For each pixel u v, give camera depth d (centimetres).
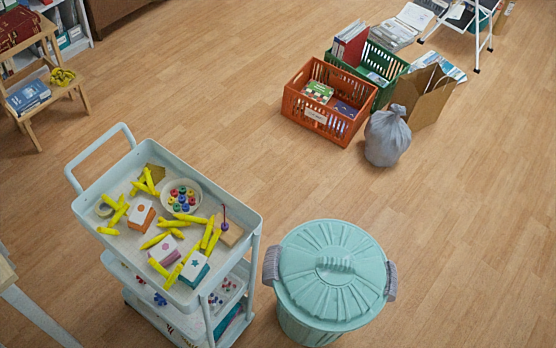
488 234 203.6
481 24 292.5
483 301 183.2
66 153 213.6
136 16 282.4
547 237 204.6
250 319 164.5
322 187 212.8
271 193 208.8
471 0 247.3
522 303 183.2
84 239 187.6
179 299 104.0
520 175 226.9
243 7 294.7
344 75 231.3
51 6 220.2
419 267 191.4
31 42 188.3
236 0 299.3
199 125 229.8
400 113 199.5
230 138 226.1
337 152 225.9
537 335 174.3
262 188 210.0
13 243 182.9
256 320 173.4
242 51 266.6
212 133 227.2
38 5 218.2
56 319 165.8
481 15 286.7
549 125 252.9
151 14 284.4
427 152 230.7
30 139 217.2
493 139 240.8
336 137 224.7
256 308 176.3
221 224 112.4
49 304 169.0
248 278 141.2
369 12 303.4
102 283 176.8
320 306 131.1
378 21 297.7
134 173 123.9
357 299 132.3
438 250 197.0
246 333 170.0
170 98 239.7
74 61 253.6
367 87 228.0
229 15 288.1
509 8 282.7
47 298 170.4
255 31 279.3
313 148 226.2
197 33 274.5
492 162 230.6
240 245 113.6
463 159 230.0
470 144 236.9
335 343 169.8
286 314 147.6
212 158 218.1
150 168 124.8
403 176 220.2
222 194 116.3
